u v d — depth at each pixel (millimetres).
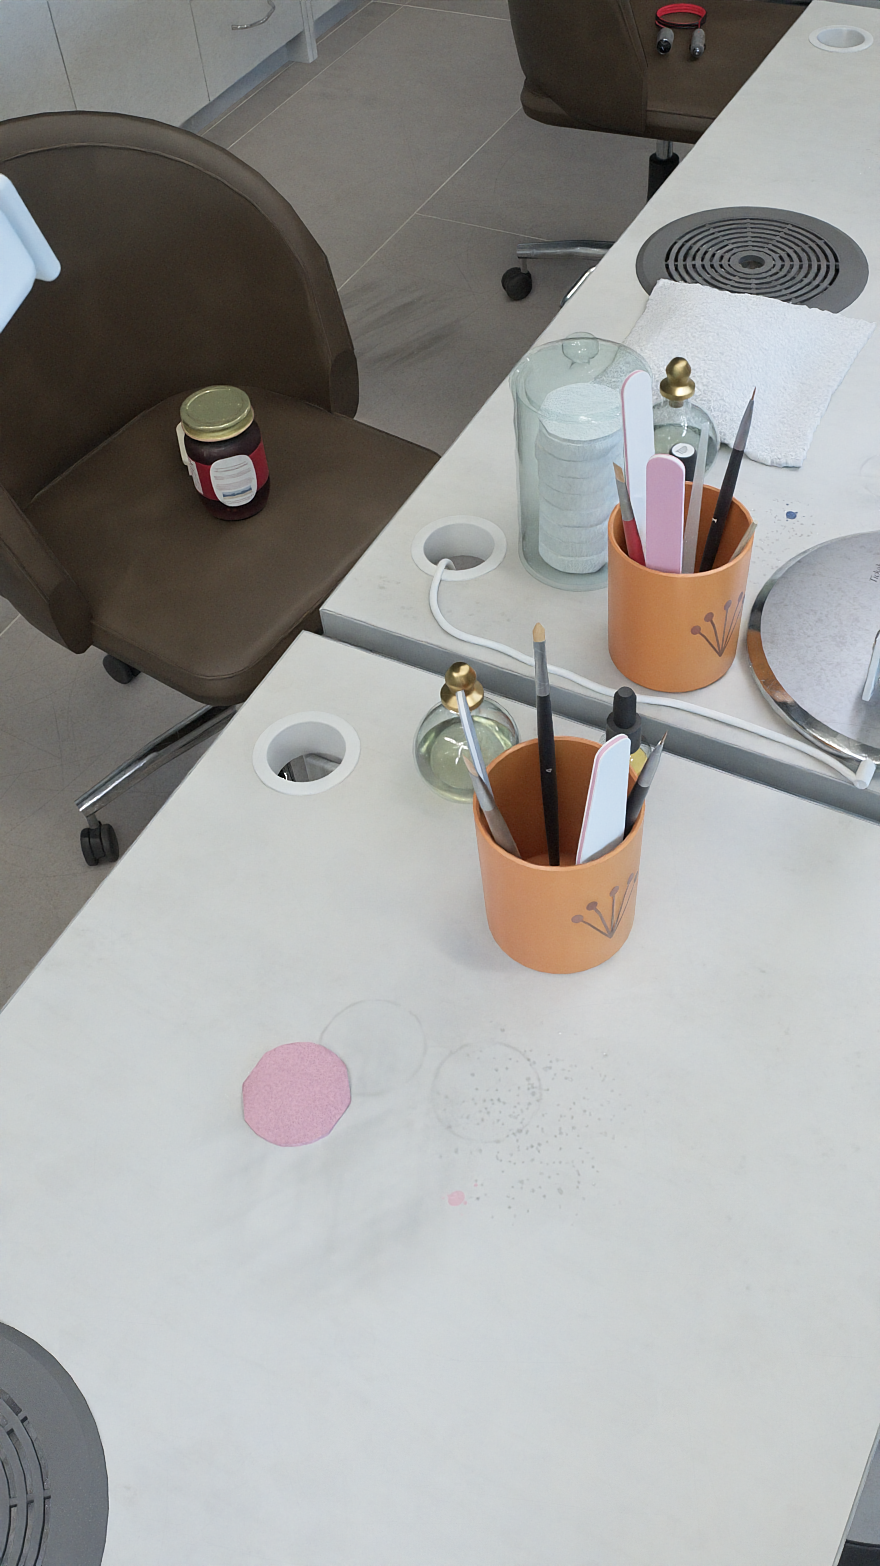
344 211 2785
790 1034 694
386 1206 652
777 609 858
